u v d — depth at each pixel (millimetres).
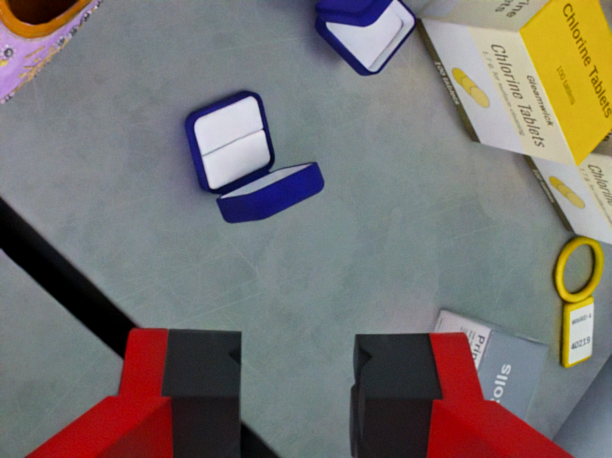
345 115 770
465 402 139
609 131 806
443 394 141
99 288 693
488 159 856
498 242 881
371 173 794
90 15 651
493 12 738
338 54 756
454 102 821
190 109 702
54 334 682
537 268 914
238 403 140
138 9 667
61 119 655
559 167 849
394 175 806
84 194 673
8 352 667
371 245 808
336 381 817
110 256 692
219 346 149
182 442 142
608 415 983
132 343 148
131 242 698
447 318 853
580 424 993
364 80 773
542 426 961
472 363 147
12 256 945
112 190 683
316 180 687
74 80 654
